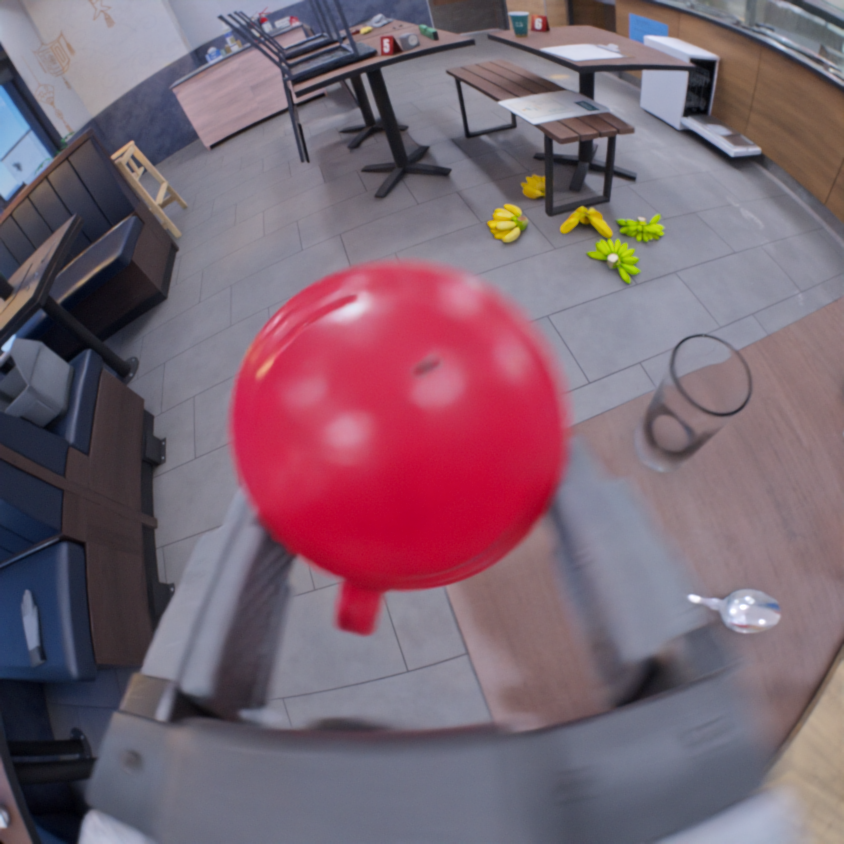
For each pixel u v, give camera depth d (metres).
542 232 1.601
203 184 2.669
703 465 0.362
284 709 0.975
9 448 0.742
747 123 1.521
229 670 0.070
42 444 0.882
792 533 0.304
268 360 0.090
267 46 1.281
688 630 0.054
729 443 0.364
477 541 0.098
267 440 0.092
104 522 1.059
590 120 1.244
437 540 0.097
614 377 1.247
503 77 1.592
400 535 0.096
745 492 0.338
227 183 2.528
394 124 1.728
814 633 0.249
